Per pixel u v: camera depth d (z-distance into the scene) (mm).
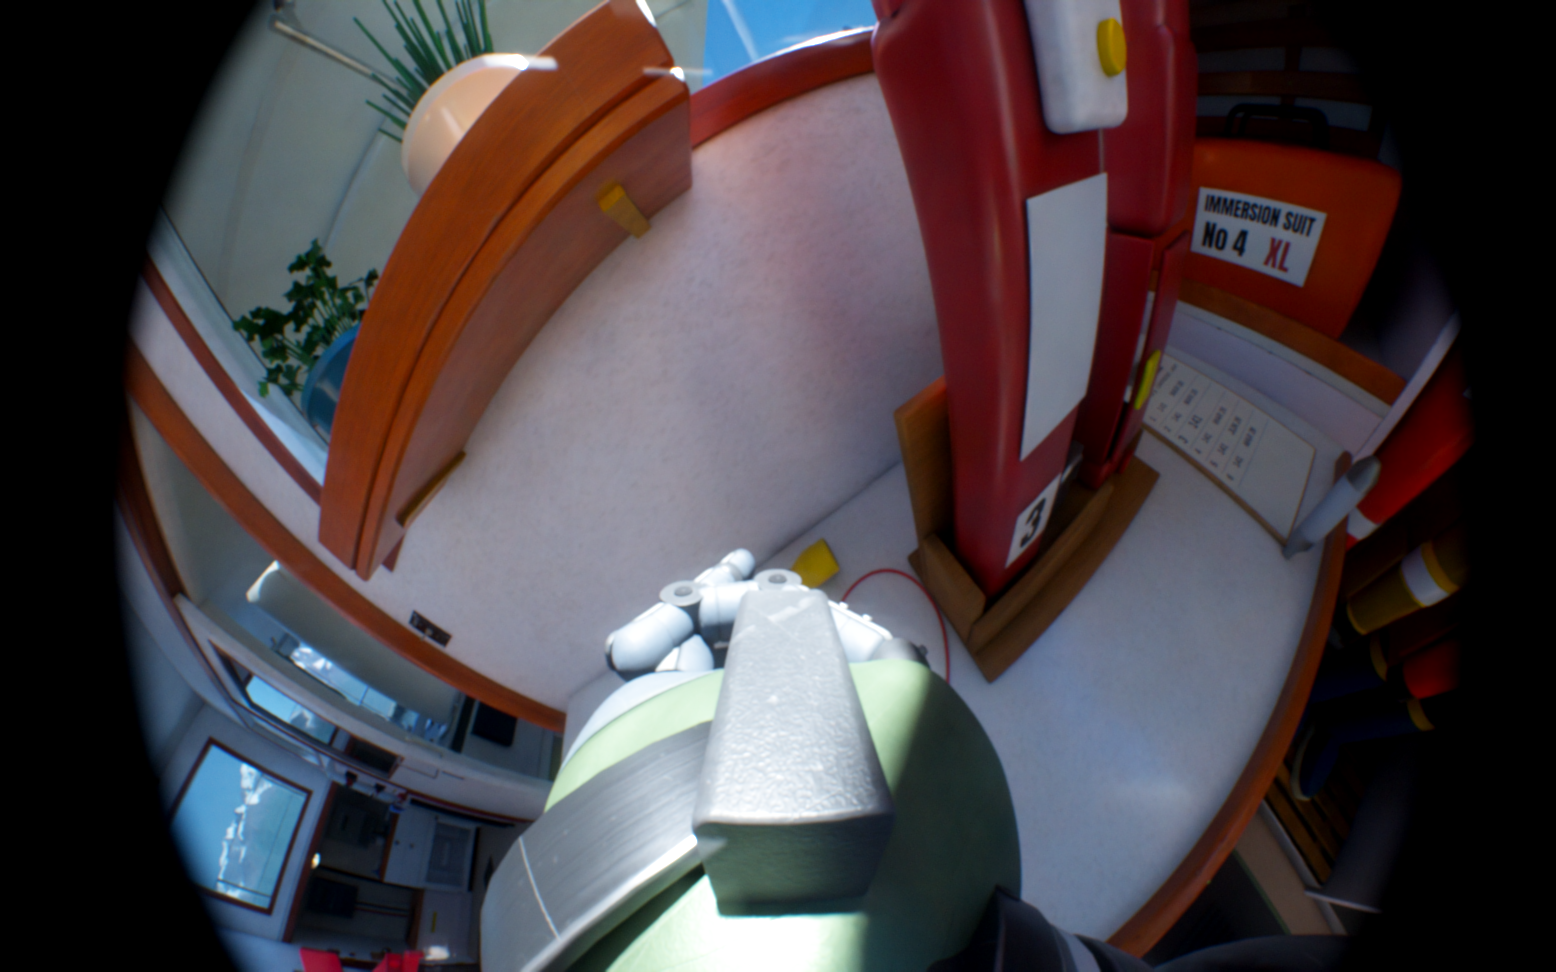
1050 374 92
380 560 111
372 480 80
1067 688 177
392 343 63
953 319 103
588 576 356
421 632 266
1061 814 125
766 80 147
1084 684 170
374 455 76
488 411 206
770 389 318
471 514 242
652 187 139
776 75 146
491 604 311
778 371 310
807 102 169
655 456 310
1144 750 109
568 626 389
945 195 69
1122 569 193
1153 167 58
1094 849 95
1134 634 159
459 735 1100
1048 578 218
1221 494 139
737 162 187
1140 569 180
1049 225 57
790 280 262
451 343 83
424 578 239
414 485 125
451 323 78
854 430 385
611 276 203
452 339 82
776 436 351
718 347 275
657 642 67
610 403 261
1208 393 181
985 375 103
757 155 188
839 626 73
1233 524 119
